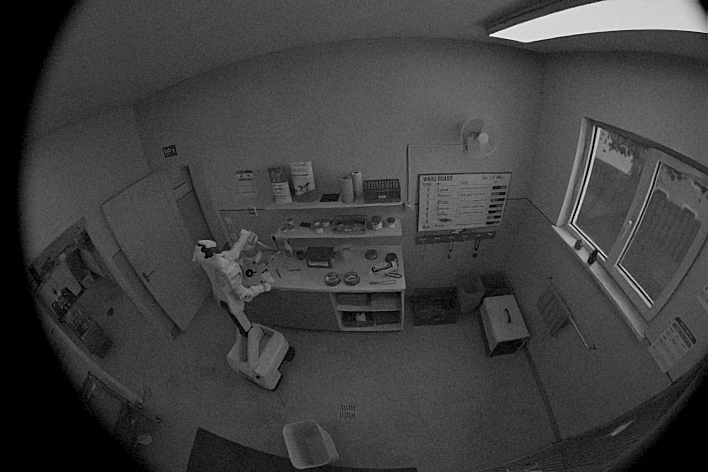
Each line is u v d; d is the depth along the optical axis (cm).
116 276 133.5
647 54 57.3
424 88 173.4
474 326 237.6
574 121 137.1
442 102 178.5
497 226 232.5
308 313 216.1
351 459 110.7
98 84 53.6
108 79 57.3
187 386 140.7
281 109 177.7
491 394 158.6
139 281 162.6
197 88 161.1
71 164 80.8
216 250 331.4
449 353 210.0
